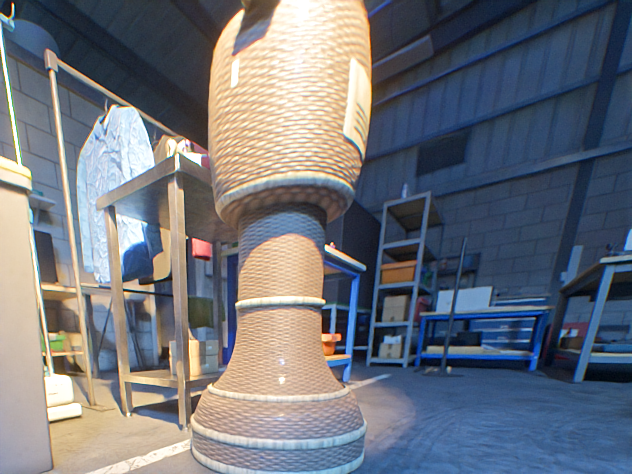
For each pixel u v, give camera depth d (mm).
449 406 1641
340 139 677
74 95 3112
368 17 4856
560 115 4657
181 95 6300
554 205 4744
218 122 738
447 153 5539
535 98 4669
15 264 724
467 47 5126
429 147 5673
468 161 5394
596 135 4373
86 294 2810
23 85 2799
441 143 5560
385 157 6109
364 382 2556
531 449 1006
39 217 3054
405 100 5745
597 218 4513
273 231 780
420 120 5670
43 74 2895
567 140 4663
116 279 1326
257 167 706
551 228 4810
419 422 1339
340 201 774
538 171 4736
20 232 719
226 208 816
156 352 4354
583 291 3448
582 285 2752
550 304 4979
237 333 929
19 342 761
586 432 1175
